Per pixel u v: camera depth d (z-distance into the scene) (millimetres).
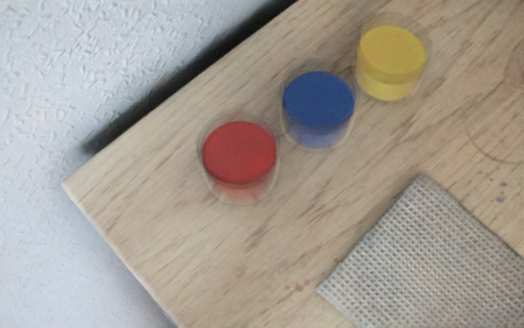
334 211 447
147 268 434
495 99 476
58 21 369
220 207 449
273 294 428
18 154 432
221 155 437
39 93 403
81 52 404
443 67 485
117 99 470
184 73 508
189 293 428
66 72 407
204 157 436
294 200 450
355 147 463
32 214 498
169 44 466
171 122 471
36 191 479
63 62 398
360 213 446
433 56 488
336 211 447
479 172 456
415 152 461
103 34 406
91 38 401
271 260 436
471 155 460
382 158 460
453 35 494
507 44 492
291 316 423
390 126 468
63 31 378
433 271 427
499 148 462
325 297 424
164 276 432
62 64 399
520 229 441
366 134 466
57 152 463
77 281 645
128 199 451
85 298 690
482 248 434
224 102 476
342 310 421
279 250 438
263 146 439
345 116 446
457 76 482
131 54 442
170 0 429
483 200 449
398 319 415
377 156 461
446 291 423
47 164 465
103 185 455
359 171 457
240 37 528
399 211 440
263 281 431
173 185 454
